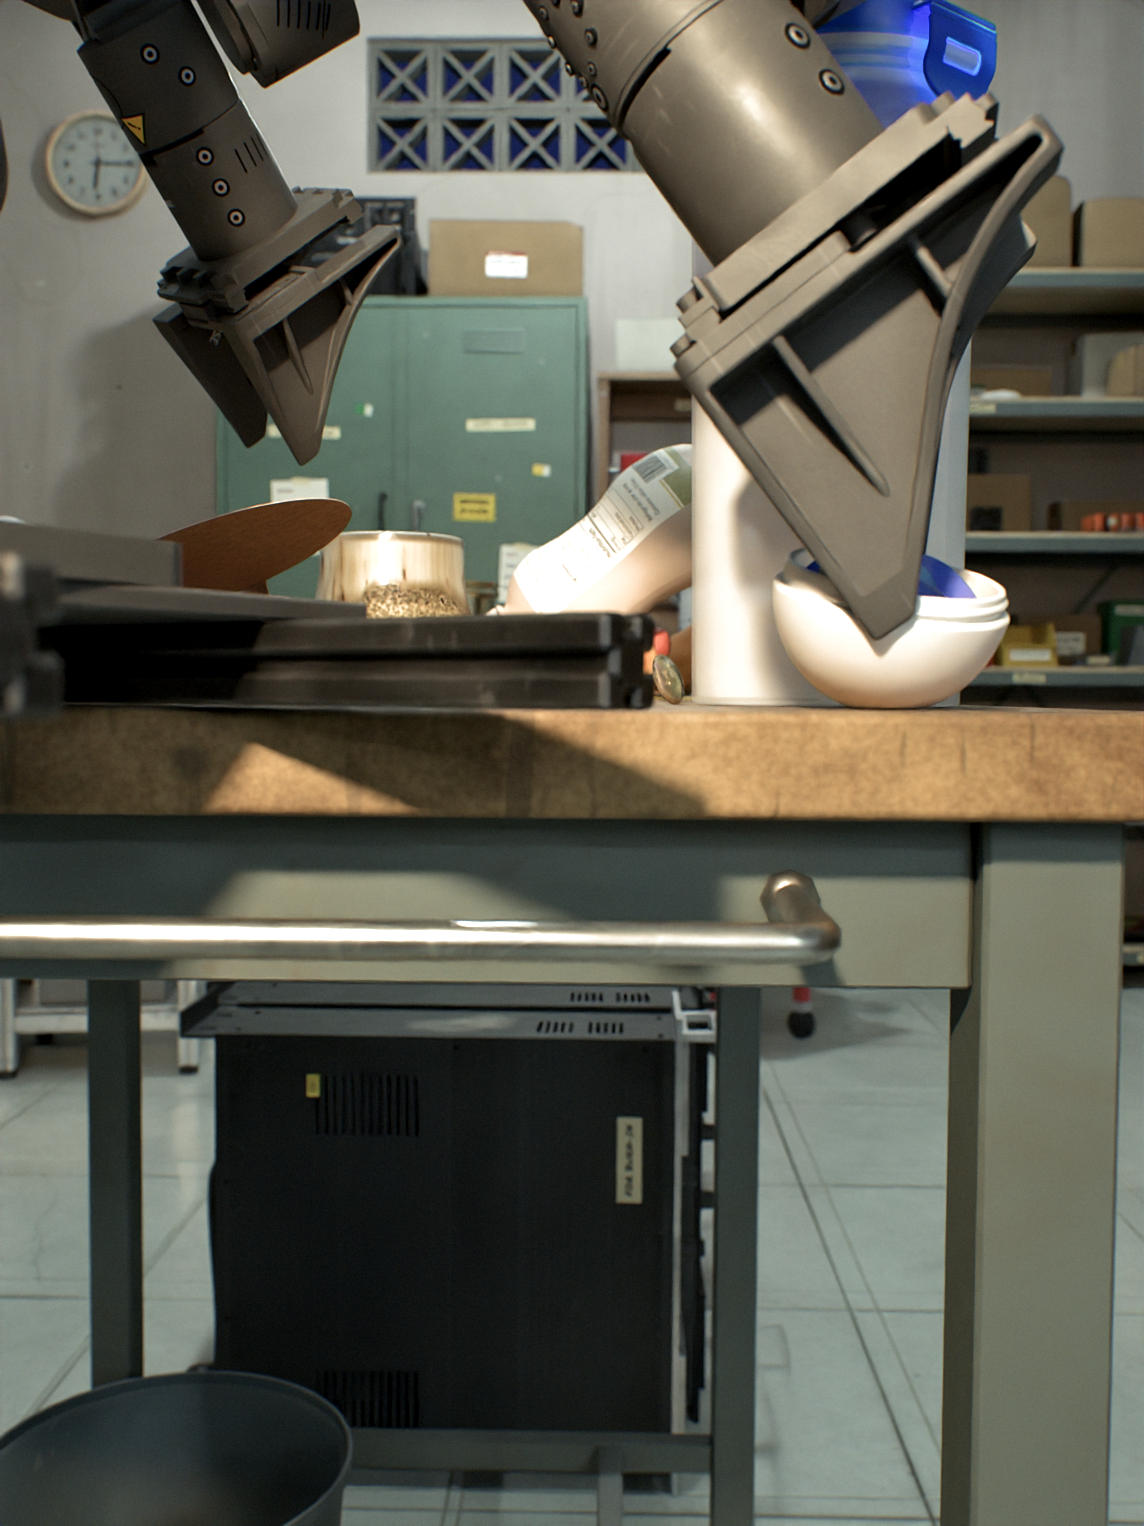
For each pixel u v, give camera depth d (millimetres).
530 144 4542
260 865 387
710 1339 1879
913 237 341
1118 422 4330
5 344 4564
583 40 386
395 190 4515
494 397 4052
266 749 359
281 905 387
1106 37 4447
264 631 336
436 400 4055
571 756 358
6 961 390
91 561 294
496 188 4508
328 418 4064
